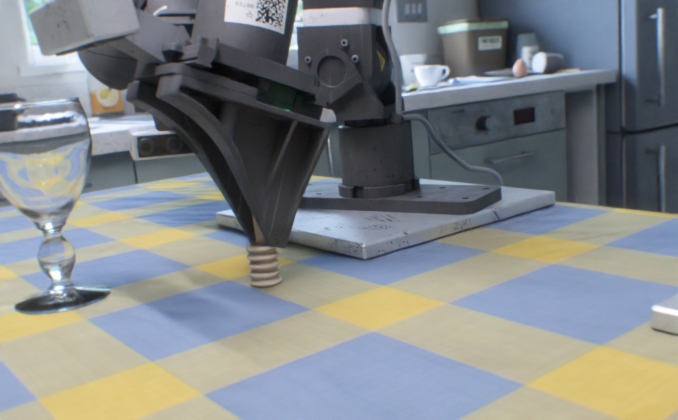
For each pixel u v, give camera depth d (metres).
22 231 0.698
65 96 1.854
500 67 2.560
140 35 0.378
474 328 0.347
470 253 0.481
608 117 2.414
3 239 0.666
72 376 0.331
